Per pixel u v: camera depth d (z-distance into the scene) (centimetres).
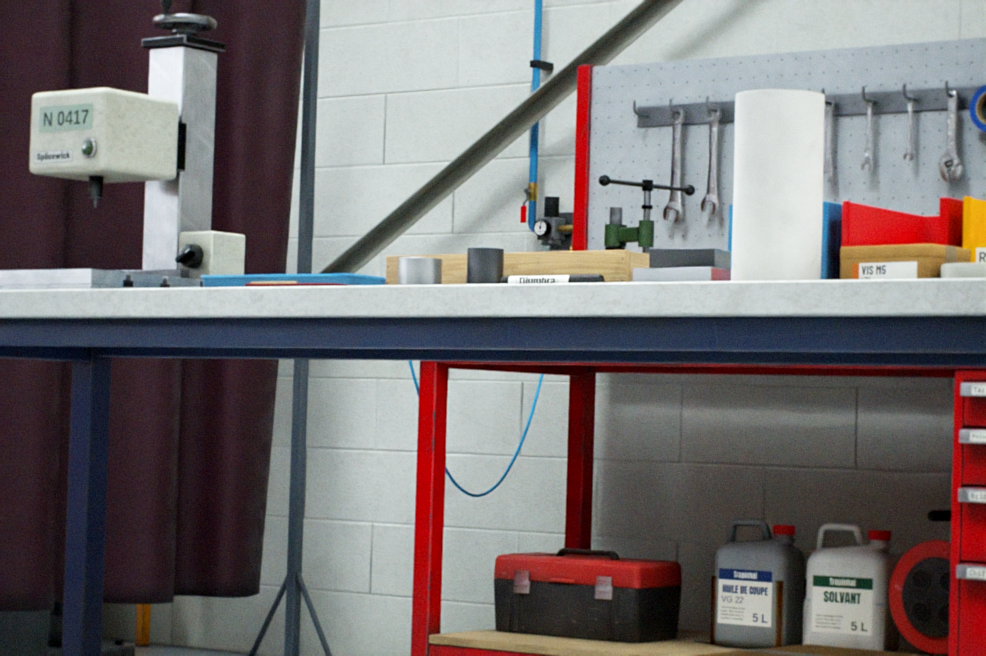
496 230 659.9
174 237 399.9
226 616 710.9
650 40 633.4
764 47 613.0
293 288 327.1
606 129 614.7
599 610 555.3
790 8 609.1
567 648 534.7
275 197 632.7
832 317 282.7
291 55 634.9
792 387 603.6
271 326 333.8
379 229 666.7
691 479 619.4
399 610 673.2
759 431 608.4
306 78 650.3
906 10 589.9
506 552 652.6
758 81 589.1
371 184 686.4
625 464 631.5
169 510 597.0
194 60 402.5
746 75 591.2
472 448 661.0
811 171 296.9
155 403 594.0
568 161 646.9
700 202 597.2
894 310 274.1
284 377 702.5
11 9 564.0
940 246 287.4
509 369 583.7
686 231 599.2
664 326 296.2
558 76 632.2
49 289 375.0
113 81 596.4
